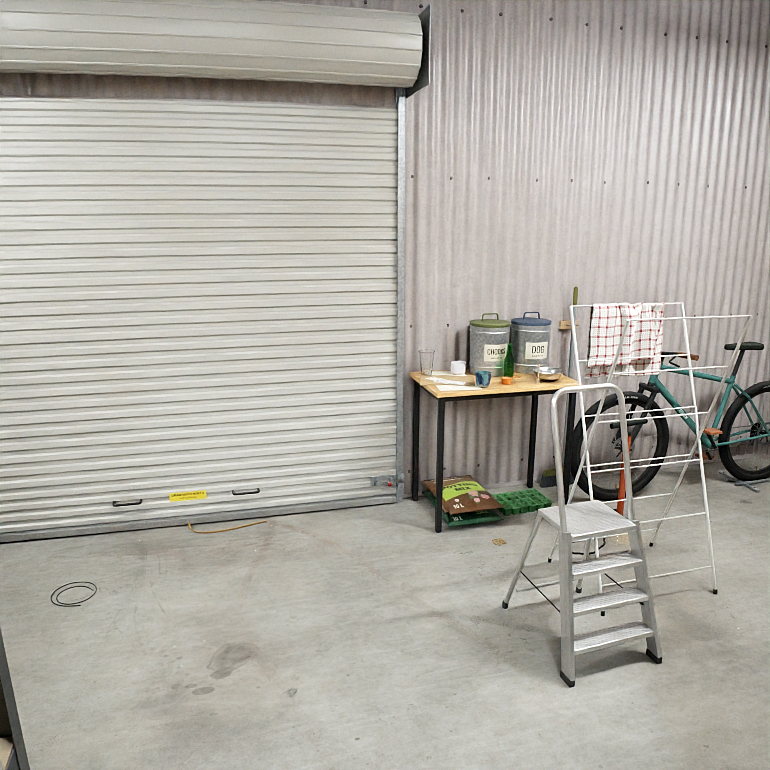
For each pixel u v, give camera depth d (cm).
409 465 394.8
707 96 388.4
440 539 344.5
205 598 288.6
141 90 308.6
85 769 194.1
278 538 344.9
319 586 299.3
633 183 387.5
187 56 279.2
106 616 273.7
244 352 347.6
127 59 274.9
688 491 404.7
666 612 277.6
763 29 387.3
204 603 284.7
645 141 383.5
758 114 399.2
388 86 321.1
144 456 347.1
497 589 297.0
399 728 213.6
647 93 377.0
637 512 375.7
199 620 272.3
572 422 357.1
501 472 412.7
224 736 209.2
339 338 358.7
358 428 375.4
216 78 315.3
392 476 386.4
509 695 228.9
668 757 199.7
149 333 331.9
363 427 376.1
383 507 383.3
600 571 238.7
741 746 203.0
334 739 208.7
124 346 330.2
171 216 322.4
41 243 308.7
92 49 267.5
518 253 379.1
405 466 392.7
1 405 321.5
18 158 298.3
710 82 386.1
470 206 364.6
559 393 240.4
